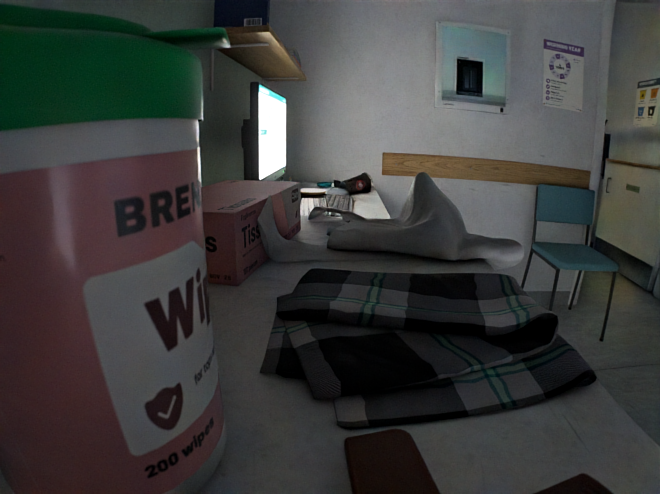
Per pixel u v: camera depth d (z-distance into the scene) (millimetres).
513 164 2074
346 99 2042
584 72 1876
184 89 106
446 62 1887
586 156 2037
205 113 1124
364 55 1960
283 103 1529
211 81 1125
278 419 187
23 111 69
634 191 2667
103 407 100
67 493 102
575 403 186
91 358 95
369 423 181
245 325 283
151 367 110
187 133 116
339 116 2073
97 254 91
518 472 145
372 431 179
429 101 2018
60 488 101
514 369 214
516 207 2170
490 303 273
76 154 81
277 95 1383
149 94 92
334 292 295
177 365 121
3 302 80
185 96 108
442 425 181
